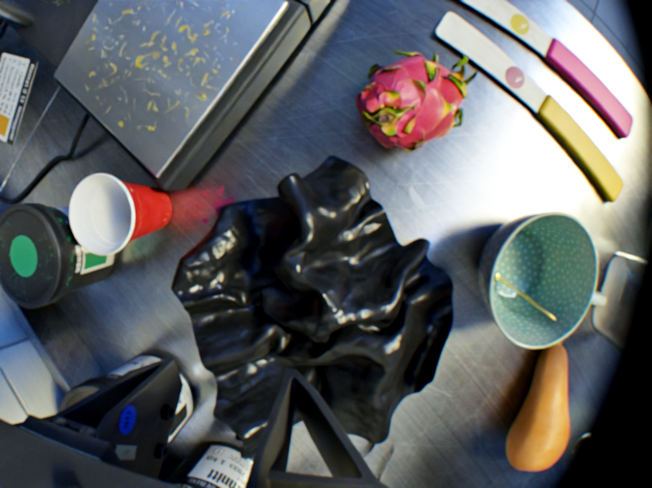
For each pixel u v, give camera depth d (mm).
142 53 366
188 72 332
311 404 78
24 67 596
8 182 614
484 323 205
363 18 286
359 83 291
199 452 348
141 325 437
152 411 102
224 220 348
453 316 225
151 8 360
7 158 618
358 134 293
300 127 328
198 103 325
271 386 308
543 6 165
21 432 65
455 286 228
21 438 64
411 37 257
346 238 267
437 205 244
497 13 195
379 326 235
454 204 234
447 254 235
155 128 354
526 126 189
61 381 427
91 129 500
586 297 109
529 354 168
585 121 145
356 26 291
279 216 334
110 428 85
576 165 153
